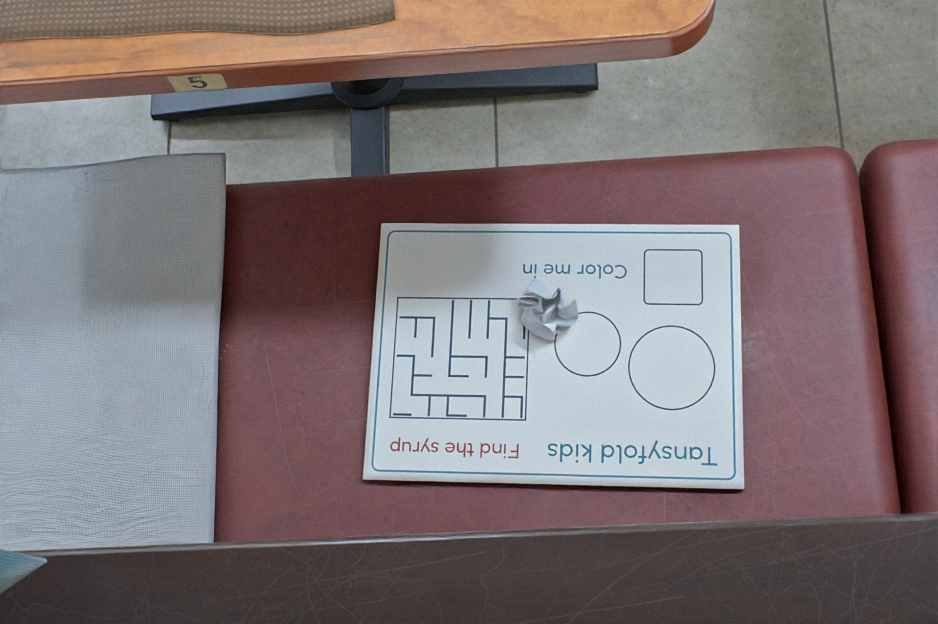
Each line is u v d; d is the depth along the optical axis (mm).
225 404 1134
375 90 1639
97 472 1105
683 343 1104
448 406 1106
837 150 1160
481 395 1107
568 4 887
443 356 1121
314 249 1172
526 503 1081
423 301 1138
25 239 1190
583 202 1161
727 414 1081
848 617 505
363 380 1129
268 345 1147
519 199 1168
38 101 935
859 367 1090
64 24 917
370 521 1089
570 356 1110
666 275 1124
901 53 1672
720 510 1064
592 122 1684
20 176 1213
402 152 1697
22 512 1108
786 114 1661
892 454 1078
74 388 1139
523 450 1088
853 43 1683
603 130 1679
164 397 1119
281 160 1710
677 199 1153
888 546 512
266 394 1133
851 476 1062
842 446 1071
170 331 1137
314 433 1118
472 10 893
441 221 1168
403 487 1096
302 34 900
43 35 916
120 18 914
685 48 896
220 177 1190
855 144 1639
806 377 1092
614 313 1118
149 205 1180
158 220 1174
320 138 1715
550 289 1130
